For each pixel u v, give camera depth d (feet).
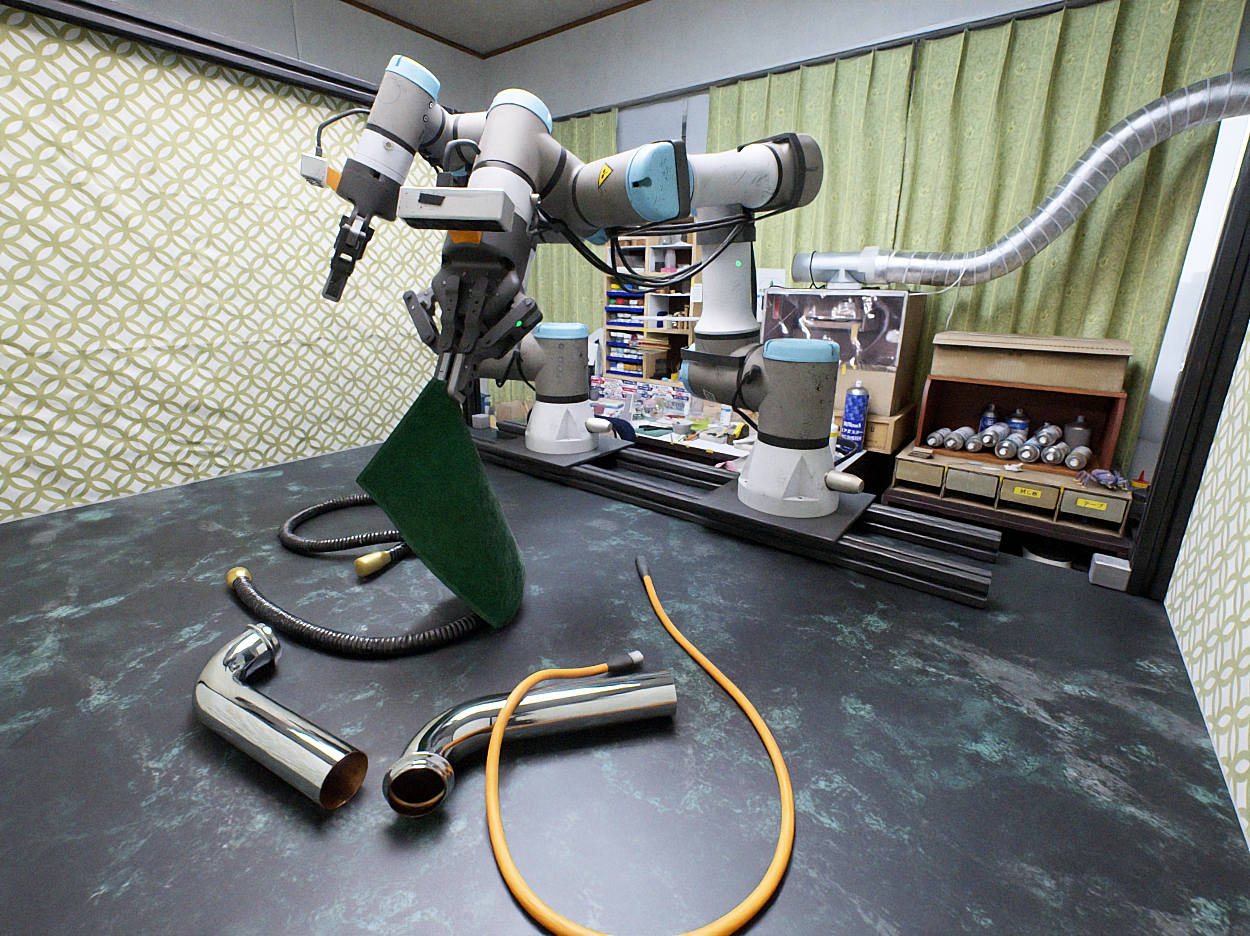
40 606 1.697
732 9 7.145
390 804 1.017
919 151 6.060
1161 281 5.018
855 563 2.002
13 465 2.263
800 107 6.628
